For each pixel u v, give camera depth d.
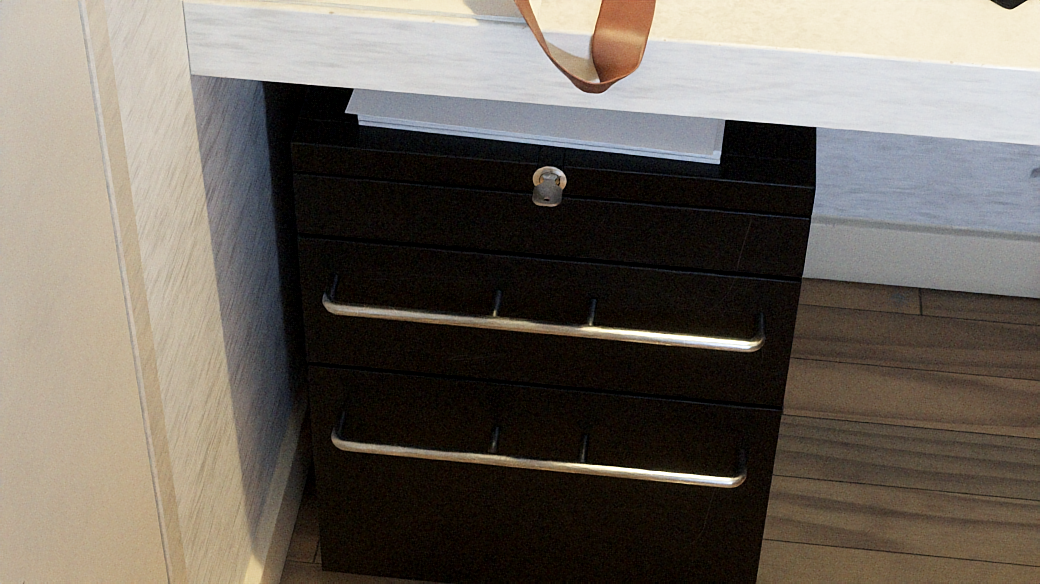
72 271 1.224
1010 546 2.073
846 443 2.178
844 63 1.447
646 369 1.724
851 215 2.320
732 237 1.614
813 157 1.598
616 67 1.451
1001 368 2.269
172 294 1.531
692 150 1.580
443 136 1.610
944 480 2.141
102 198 1.274
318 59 1.499
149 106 1.416
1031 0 1.496
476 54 1.479
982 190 2.274
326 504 1.891
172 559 1.545
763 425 1.753
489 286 1.680
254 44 1.497
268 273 1.893
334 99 1.644
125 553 1.411
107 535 1.359
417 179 1.612
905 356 2.281
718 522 1.844
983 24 1.472
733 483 1.748
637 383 1.736
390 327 1.726
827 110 1.476
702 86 1.475
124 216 1.322
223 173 1.667
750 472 1.794
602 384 1.742
